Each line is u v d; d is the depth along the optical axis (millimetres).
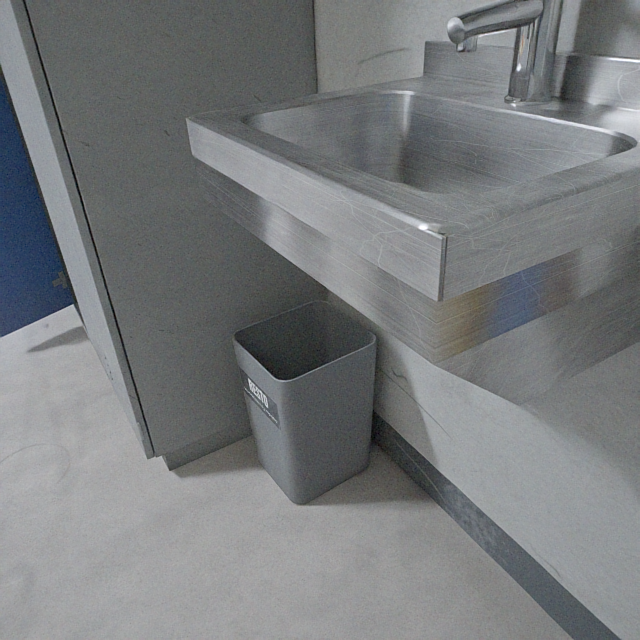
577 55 606
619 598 830
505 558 1051
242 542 1150
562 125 552
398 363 1161
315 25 1035
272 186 516
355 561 1100
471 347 402
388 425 1286
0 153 1581
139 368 1157
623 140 500
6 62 1156
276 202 519
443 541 1128
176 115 976
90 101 896
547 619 984
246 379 1166
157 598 1055
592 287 454
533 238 381
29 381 1662
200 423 1307
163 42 915
